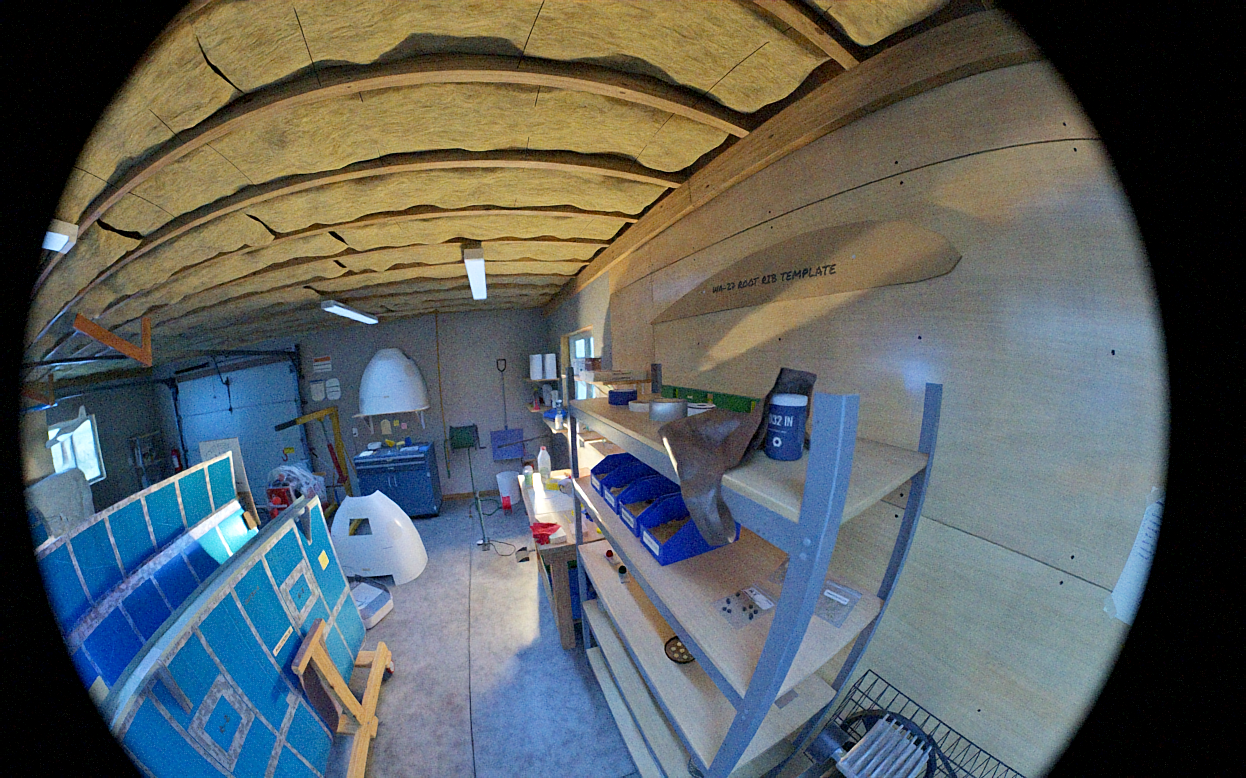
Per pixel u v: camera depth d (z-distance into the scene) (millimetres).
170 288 731
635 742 1035
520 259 2042
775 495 372
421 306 3120
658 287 1421
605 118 679
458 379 4009
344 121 484
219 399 2740
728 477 449
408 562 2436
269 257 1033
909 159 329
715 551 830
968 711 193
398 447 3565
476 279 2065
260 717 398
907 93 248
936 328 388
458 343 3936
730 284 951
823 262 610
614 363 2050
